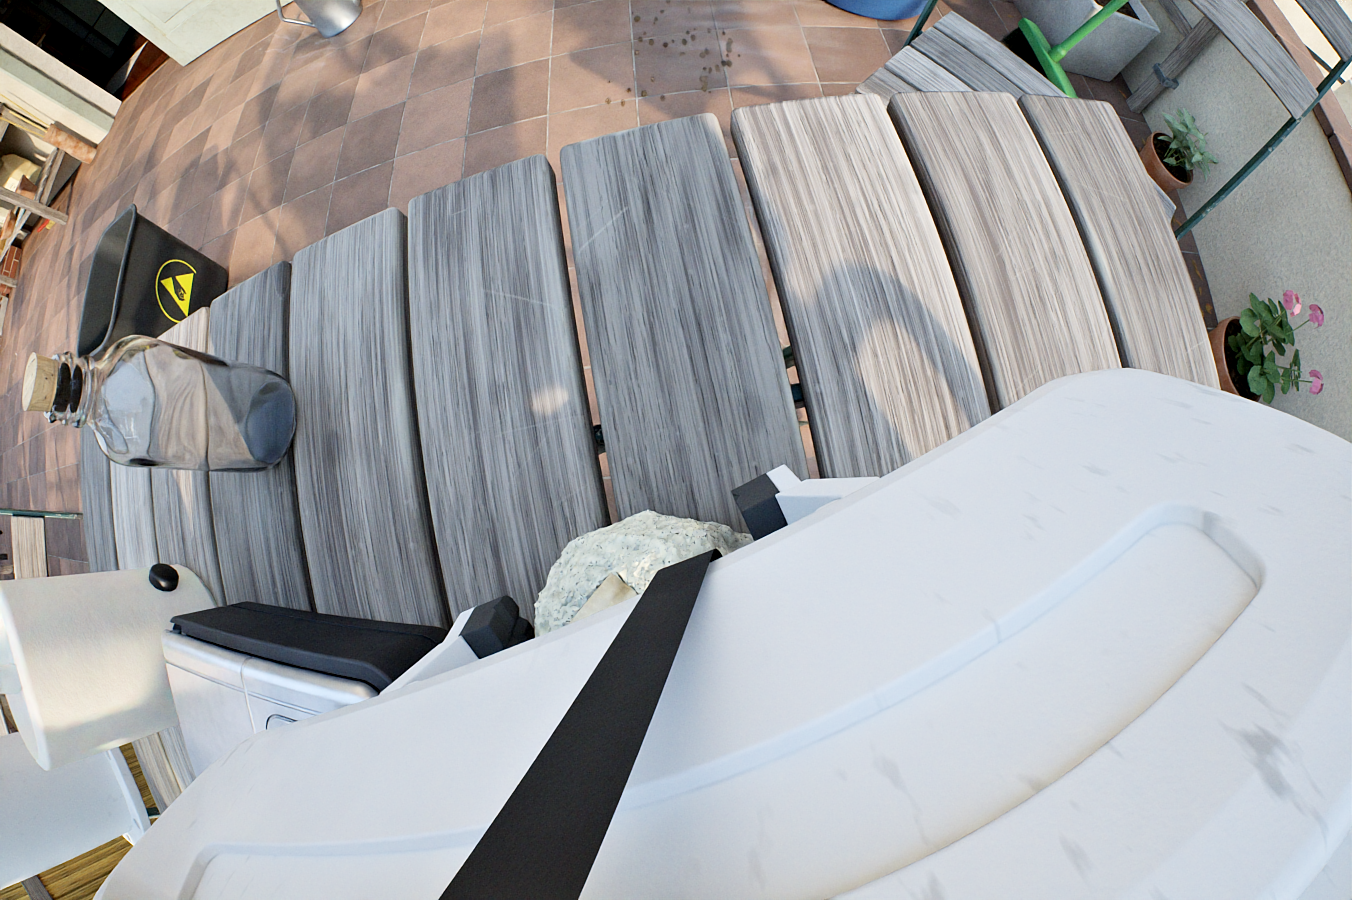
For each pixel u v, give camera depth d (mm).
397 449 150
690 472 141
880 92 410
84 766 127
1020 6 864
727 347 143
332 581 149
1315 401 493
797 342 143
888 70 418
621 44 960
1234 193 617
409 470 150
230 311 164
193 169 1111
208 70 1188
